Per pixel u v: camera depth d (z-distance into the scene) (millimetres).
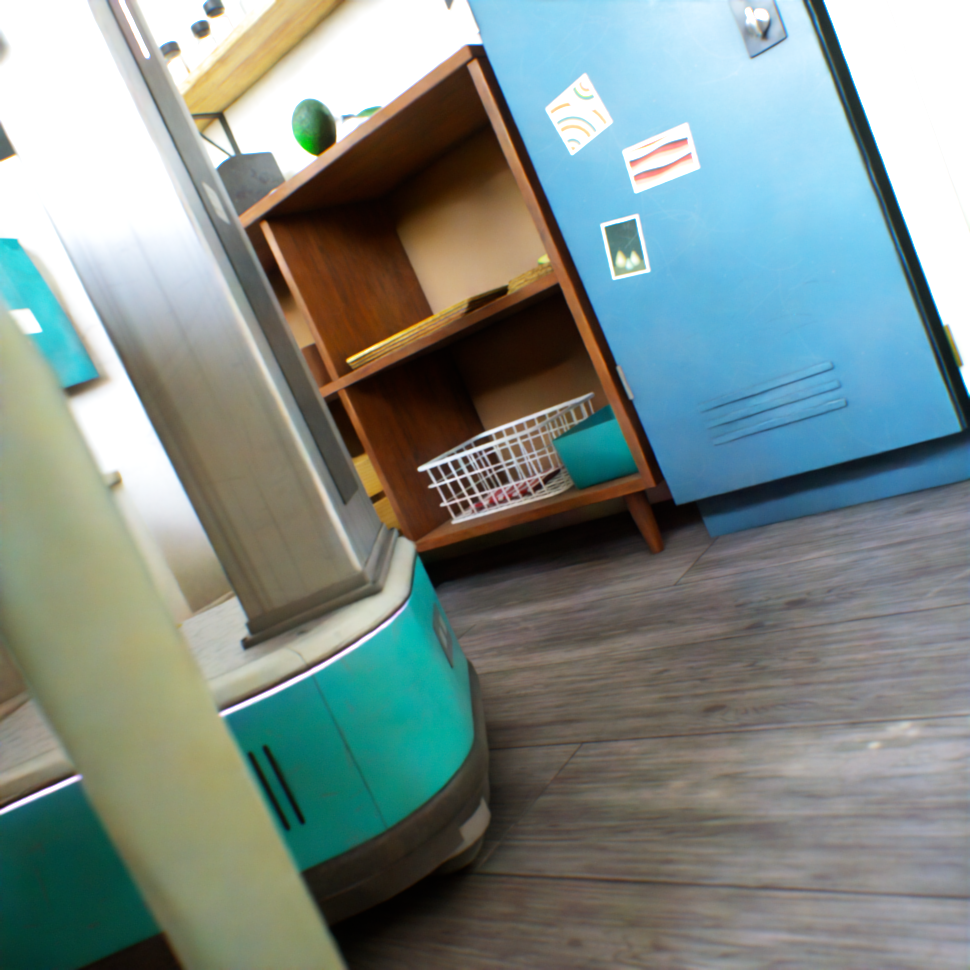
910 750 660
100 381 1900
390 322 1758
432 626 835
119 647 313
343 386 1620
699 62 1086
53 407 317
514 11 1190
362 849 681
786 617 976
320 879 679
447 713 749
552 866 714
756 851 625
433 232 1788
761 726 782
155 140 699
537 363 1764
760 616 1009
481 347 1824
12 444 302
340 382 1620
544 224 1277
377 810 686
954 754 634
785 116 1055
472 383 1869
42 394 314
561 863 713
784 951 528
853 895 547
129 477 1897
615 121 1168
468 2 1221
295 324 2091
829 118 1031
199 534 1986
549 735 948
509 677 1167
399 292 1798
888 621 867
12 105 691
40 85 690
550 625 1300
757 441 1217
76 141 696
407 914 737
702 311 1195
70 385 1812
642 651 1059
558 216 1260
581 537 1736
